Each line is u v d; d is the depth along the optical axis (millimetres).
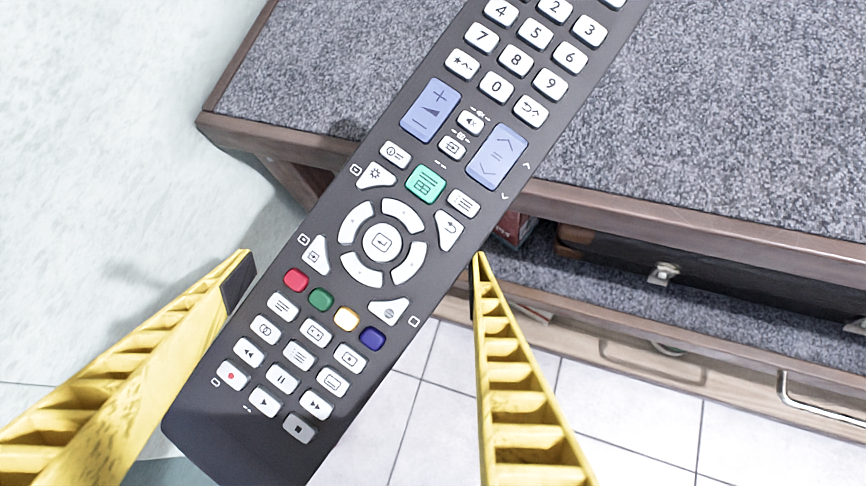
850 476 882
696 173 335
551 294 631
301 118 415
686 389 904
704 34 385
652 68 379
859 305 506
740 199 322
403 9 453
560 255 650
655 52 385
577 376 1028
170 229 452
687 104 360
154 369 109
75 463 86
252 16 489
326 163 420
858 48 357
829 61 356
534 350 1065
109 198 383
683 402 975
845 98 342
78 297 377
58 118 330
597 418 988
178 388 118
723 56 373
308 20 467
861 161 320
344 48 443
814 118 339
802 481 890
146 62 385
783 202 317
